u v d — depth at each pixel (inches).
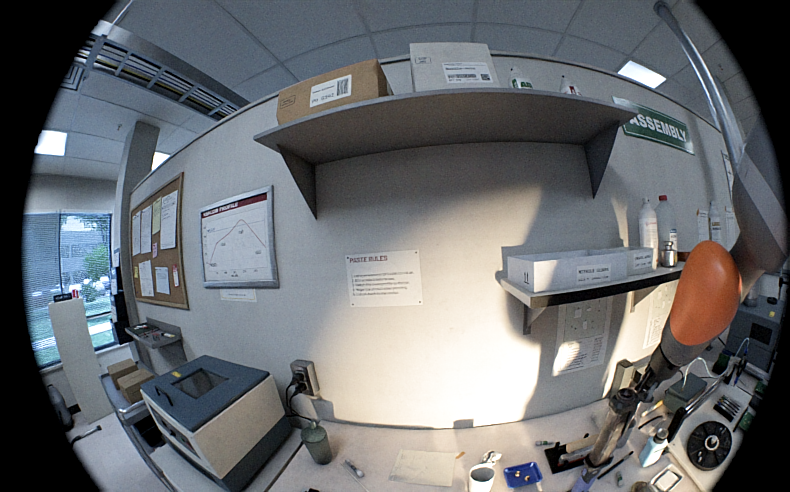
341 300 26.95
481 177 24.00
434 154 24.55
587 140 20.18
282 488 14.67
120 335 30.26
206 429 13.18
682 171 18.35
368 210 25.91
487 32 37.91
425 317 25.68
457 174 24.34
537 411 24.27
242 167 28.27
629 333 21.84
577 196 22.42
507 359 24.60
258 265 28.31
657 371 8.62
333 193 26.38
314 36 36.16
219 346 31.03
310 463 19.49
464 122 19.02
